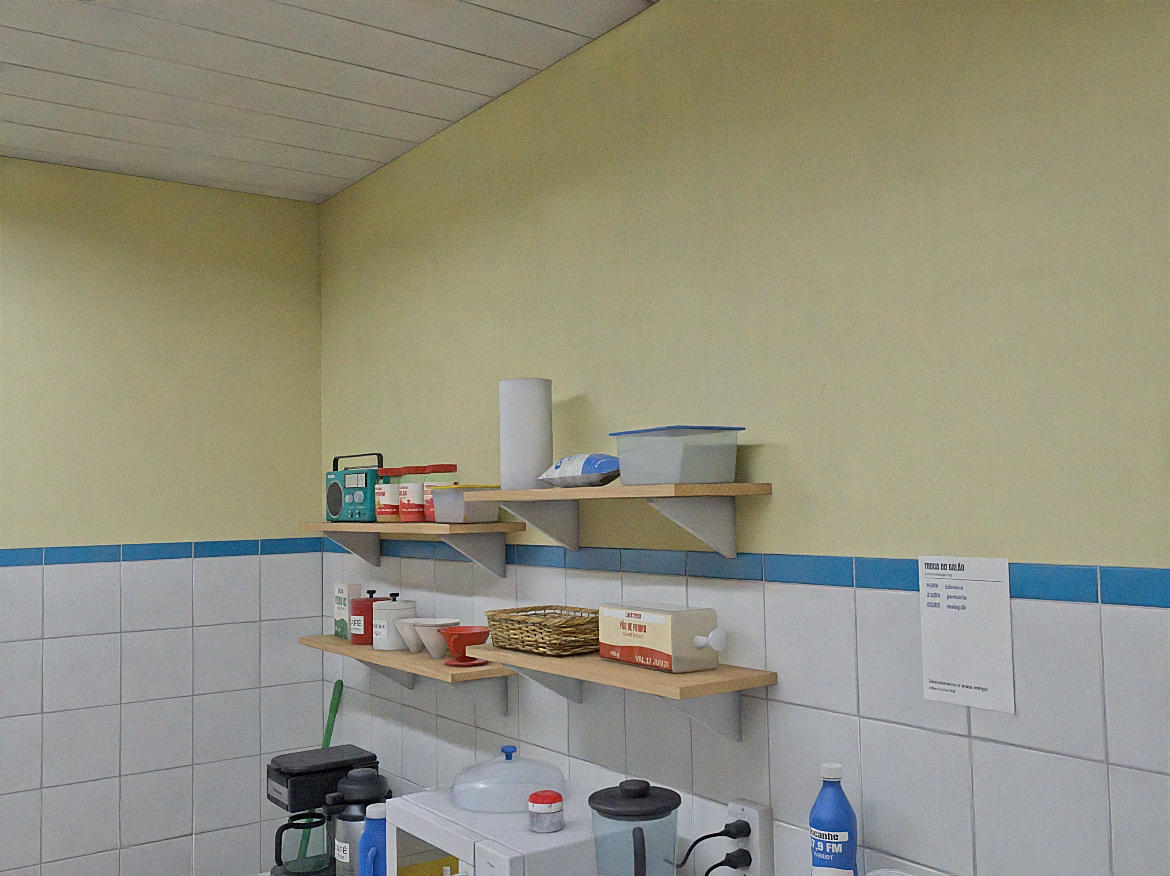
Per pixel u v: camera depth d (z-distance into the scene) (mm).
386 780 2792
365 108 2681
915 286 1631
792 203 1837
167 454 3192
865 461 1701
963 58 1570
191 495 3225
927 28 1622
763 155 1895
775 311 1864
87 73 2433
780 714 1838
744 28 1939
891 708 1652
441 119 2769
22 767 2923
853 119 1733
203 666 3216
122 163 3067
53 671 2981
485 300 2656
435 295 2867
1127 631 1362
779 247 1859
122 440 3121
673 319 2082
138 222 3183
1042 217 1466
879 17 1695
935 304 1601
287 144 2936
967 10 1566
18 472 2960
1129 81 1373
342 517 2987
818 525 1777
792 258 1835
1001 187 1517
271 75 2464
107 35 2239
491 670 2411
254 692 3300
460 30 2250
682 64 2074
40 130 2788
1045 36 1467
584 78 2335
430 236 2896
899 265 1655
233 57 2361
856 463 1715
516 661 2102
